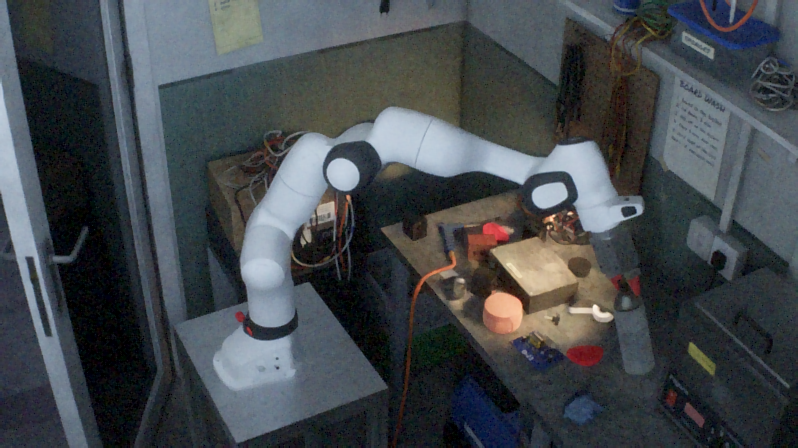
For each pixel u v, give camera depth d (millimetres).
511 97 3061
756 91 1864
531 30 2859
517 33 2932
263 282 2072
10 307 3697
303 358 2356
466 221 2760
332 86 3083
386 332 3346
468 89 3297
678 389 2054
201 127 2934
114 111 2674
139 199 2917
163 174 2951
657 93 2413
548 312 2441
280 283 2095
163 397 3274
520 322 2409
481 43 3139
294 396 2256
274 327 2243
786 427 1804
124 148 2758
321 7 2912
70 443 2463
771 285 2012
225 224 2906
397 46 3119
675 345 2032
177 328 2441
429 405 3326
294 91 3026
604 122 2551
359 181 1920
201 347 2386
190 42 2767
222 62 2852
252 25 2831
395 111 1931
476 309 2448
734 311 1942
